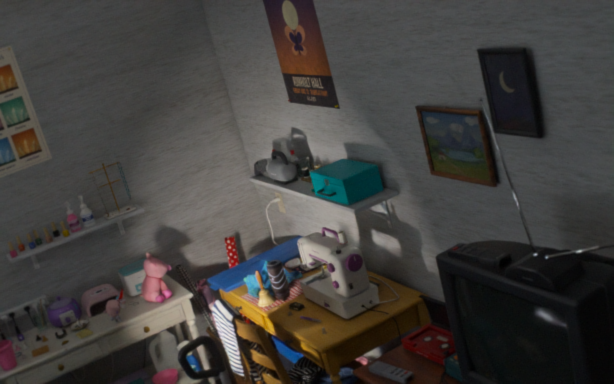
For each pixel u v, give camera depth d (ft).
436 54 8.405
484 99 7.982
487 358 6.653
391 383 8.760
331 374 9.870
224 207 14.429
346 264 10.003
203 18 13.721
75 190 13.097
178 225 14.057
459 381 8.427
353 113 10.452
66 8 12.593
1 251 12.654
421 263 10.336
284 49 11.517
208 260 14.428
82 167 13.099
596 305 5.434
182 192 14.004
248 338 9.861
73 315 12.492
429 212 9.706
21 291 12.898
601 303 5.460
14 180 12.598
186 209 14.086
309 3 10.372
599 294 5.433
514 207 8.197
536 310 5.820
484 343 6.600
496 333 6.373
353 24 9.631
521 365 6.217
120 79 13.189
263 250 14.933
